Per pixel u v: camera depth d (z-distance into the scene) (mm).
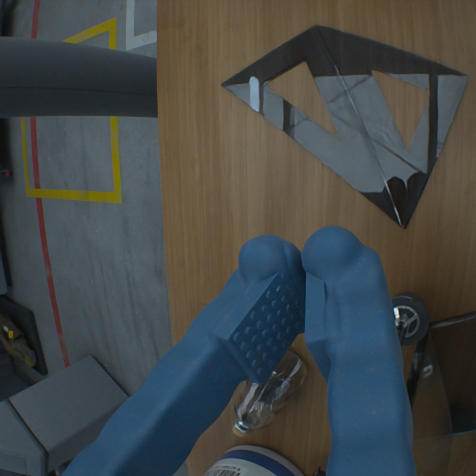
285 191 271
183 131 306
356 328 85
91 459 86
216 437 375
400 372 73
